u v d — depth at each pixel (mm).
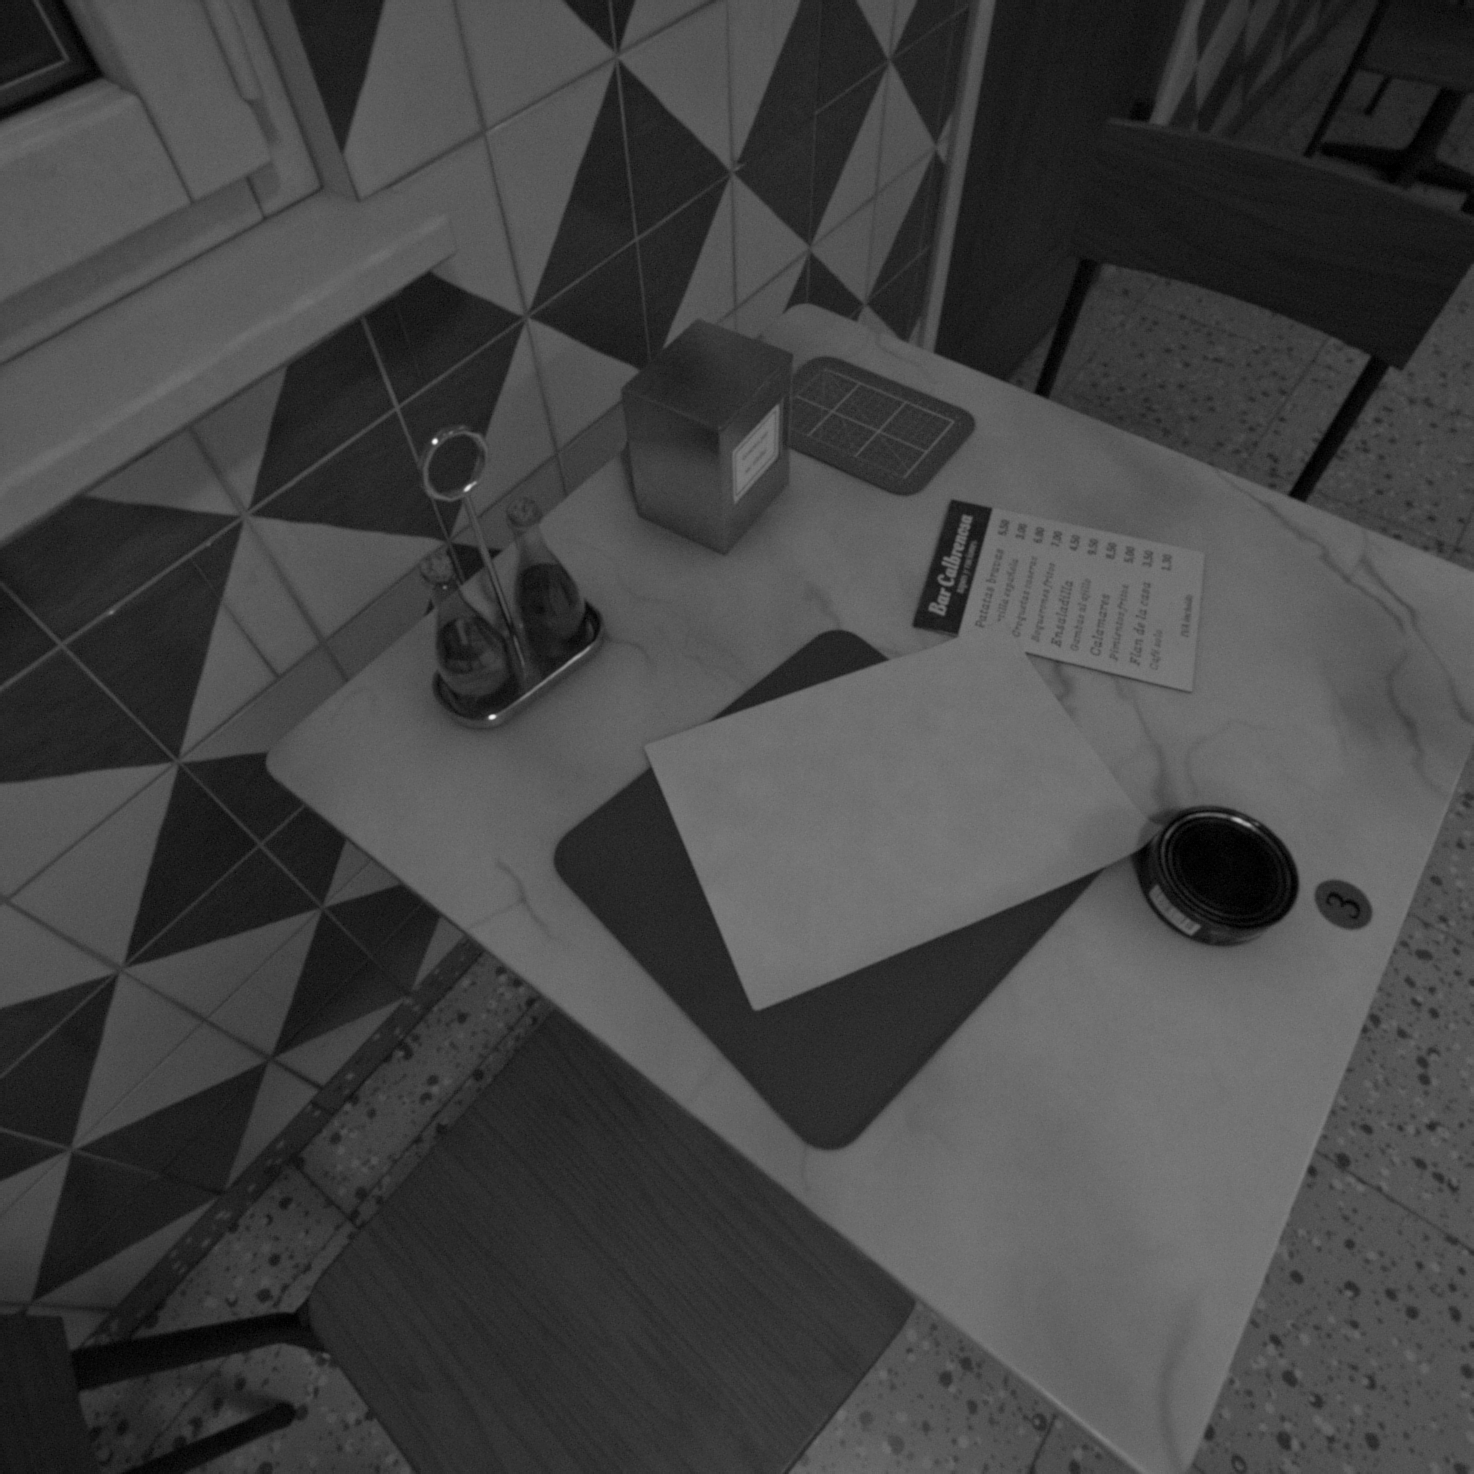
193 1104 996
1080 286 1130
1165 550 771
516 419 874
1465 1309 1103
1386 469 1876
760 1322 732
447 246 647
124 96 521
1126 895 610
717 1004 576
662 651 730
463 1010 1327
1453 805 1464
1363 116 2656
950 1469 1035
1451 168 2410
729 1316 735
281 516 720
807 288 1181
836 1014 571
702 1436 694
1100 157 1018
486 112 689
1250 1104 539
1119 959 587
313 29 566
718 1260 756
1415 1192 1172
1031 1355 476
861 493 820
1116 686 701
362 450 750
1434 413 1964
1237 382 2034
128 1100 910
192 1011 922
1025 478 825
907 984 580
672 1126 813
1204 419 1971
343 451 736
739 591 761
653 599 759
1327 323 1012
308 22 562
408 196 672
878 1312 734
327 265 604
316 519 747
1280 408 1986
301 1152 1230
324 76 584
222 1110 1044
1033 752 669
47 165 505
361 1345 731
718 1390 709
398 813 657
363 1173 1214
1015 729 681
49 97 520
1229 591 748
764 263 1074
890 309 1401
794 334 947
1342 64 2832
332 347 683
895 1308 735
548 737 689
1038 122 1512
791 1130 537
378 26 596
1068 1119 537
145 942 825
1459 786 1482
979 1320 485
